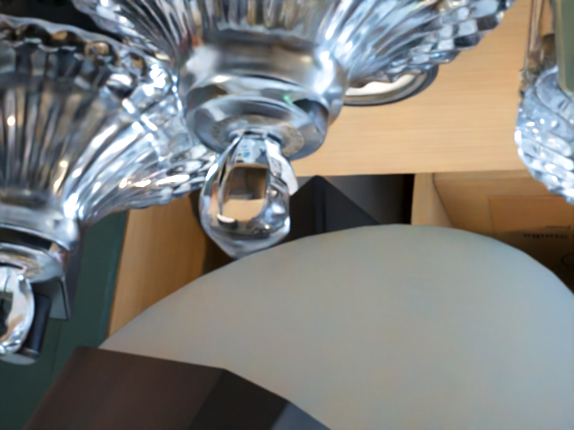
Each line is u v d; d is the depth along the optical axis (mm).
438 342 104
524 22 380
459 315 107
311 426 77
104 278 1692
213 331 112
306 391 101
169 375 90
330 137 461
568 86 175
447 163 470
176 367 90
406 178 2214
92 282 1695
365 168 481
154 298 1817
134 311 1753
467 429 96
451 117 438
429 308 107
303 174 491
